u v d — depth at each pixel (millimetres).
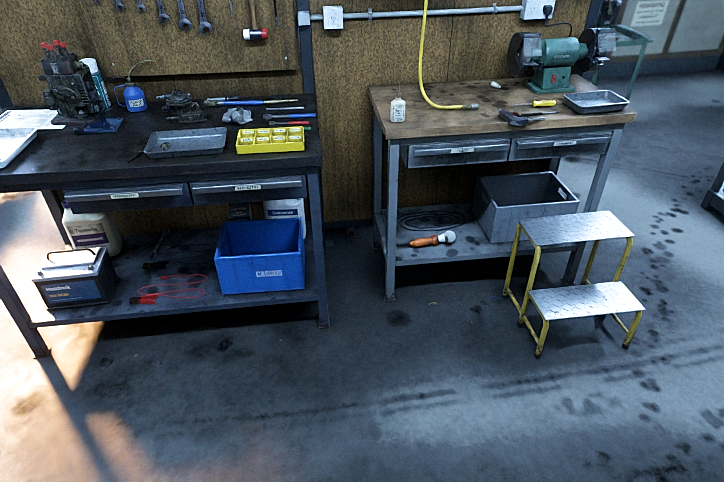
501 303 2406
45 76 1687
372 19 2118
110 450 1815
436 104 2087
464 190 2683
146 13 1970
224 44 2068
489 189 2572
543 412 1919
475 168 2611
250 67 2134
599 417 1901
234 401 1972
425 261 2316
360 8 2087
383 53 2206
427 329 2272
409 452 1790
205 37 2044
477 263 2657
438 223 2531
